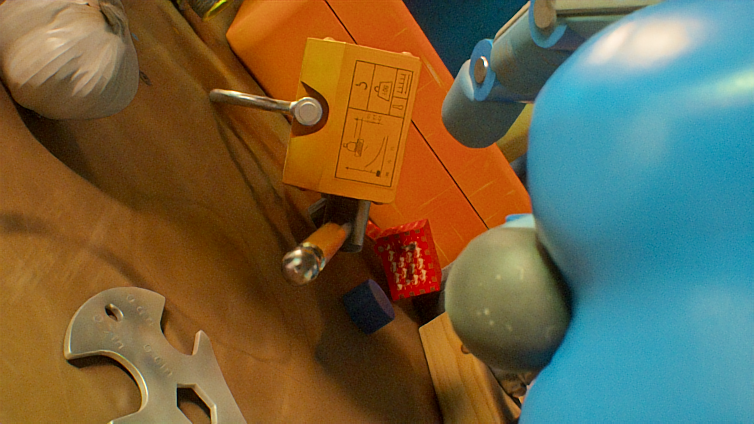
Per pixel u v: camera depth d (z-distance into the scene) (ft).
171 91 1.171
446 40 3.599
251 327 0.895
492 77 0.531
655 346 0.198
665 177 0.189
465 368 1.510
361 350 1.245
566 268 0.231
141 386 0.597
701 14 0.202
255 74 1.790
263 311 0.961
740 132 0.176
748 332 0.176
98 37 0.683
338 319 1.235
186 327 0.749
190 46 1.452
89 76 0.678
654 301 0.200
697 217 0.185
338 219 1.277
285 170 1.335
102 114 0.742
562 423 0.224
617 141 0.199
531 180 0.238
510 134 3.629
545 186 0.228
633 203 0.197
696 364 0.185
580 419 0.217
